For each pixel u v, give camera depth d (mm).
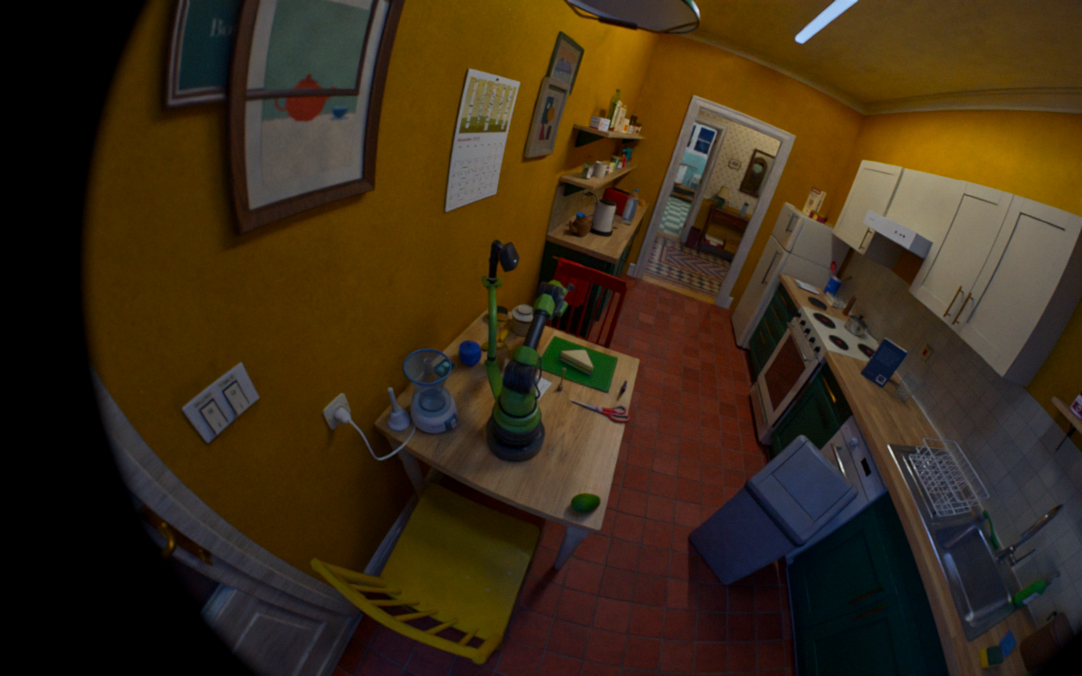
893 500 779
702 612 924
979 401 958
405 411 740
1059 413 513
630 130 2457
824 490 900
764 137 4928
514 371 709
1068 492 319
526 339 785
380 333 680
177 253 131
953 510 667
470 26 608
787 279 2628
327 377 492
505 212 1267
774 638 795
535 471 770
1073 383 492
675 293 3838
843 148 3041
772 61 2779
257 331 298
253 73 179
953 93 1435
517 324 1240
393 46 427
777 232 3028
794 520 878
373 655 323
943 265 1233
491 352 868
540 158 1417
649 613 890
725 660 699
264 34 166
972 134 1339
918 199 1541
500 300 1508
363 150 464
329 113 350
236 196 214
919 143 1909
